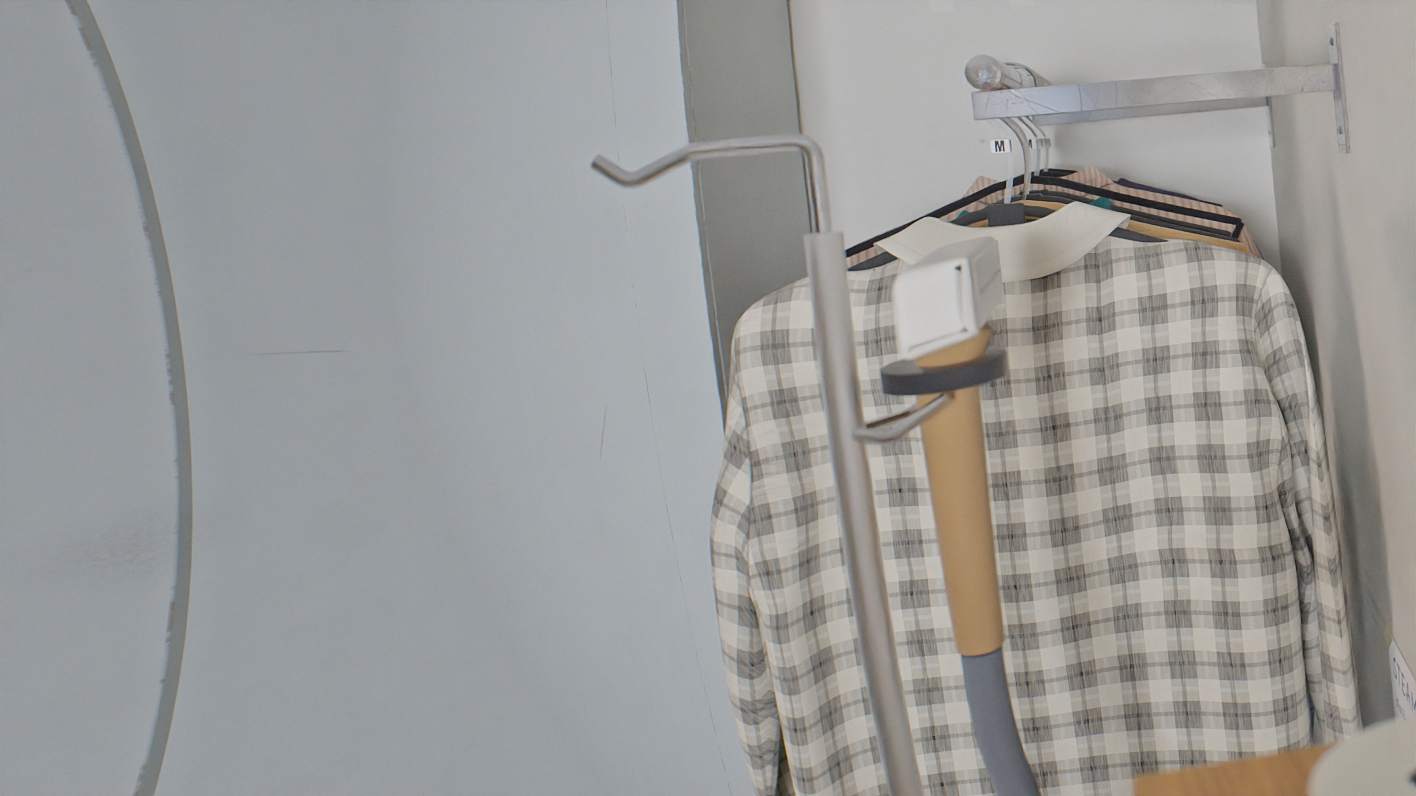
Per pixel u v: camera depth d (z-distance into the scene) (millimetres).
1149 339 963
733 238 1142
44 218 954
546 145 1026
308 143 981
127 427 965
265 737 996
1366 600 1106
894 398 939
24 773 972
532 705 1029
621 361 1044
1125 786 981
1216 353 971
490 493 1019
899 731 680
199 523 980
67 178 954
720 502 878
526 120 1021
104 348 961
